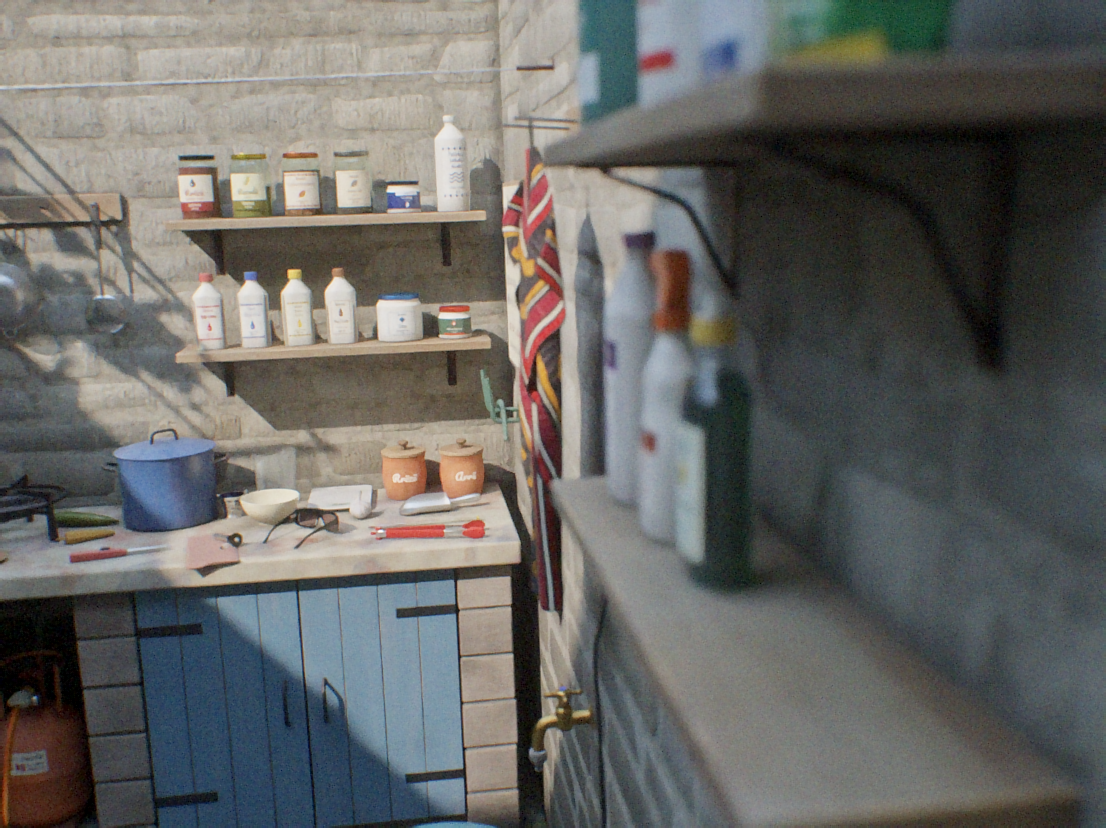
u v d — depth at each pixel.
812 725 0.606
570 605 2.240
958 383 0.631
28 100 2.885
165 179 2.968
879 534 0.742
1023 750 0.573
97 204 2.907
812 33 0.523
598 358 1.768
